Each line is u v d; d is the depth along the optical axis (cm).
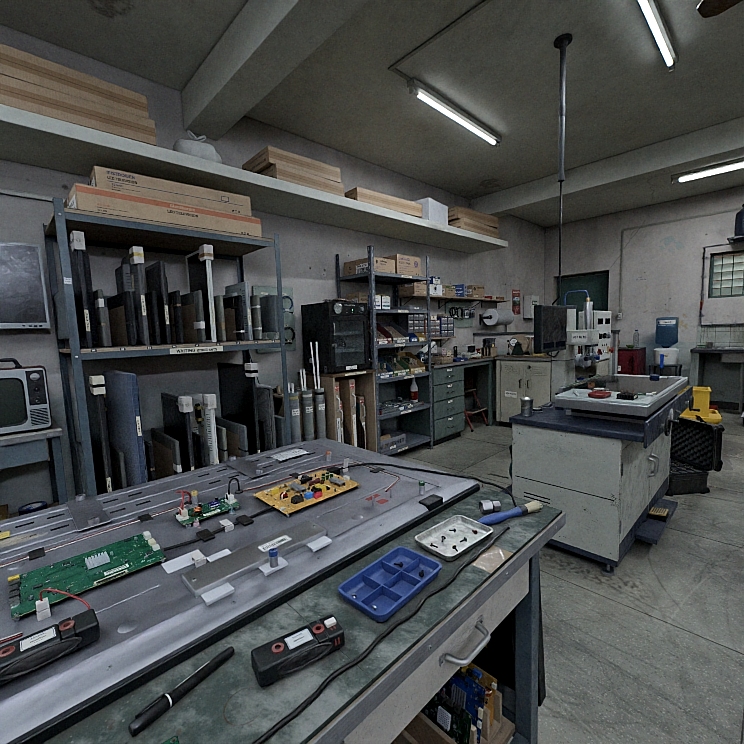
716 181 479.1
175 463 228.7
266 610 63.6
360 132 329.0
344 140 341.7
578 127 334.3
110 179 200.3
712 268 530.8
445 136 341.3
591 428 186.4
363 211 320.3
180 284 271.7
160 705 47.0
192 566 69.7
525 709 93.4
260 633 59.5
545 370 432.7
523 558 79.7
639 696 128.8
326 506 91.8
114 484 223.2
